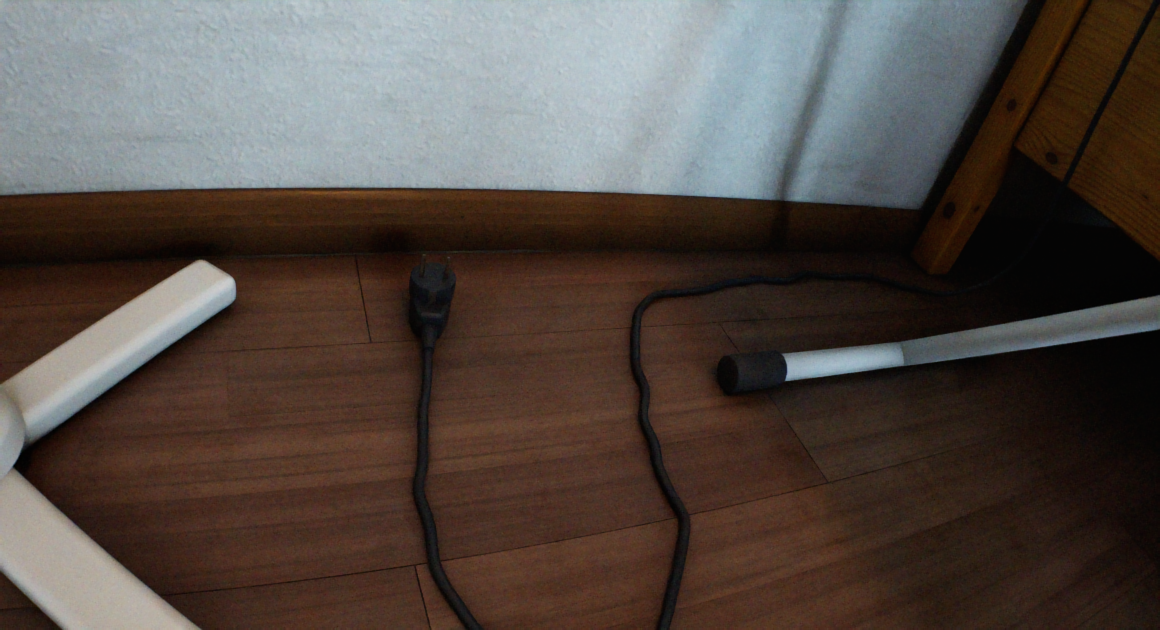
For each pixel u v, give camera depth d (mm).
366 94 521
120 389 424
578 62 567
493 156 601
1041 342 515
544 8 524
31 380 372
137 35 422
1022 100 708
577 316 610
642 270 692
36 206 459
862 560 473
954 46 695
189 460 401
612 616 397
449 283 537
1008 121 728
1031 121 712
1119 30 599
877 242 858
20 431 340
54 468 365
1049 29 663
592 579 414
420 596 377
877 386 642
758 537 469
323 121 522
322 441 441
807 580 449
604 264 683
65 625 280
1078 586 496
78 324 454
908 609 447
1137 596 500
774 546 466
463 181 607
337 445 442
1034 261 1020
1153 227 591
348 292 559
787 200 767
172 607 305
